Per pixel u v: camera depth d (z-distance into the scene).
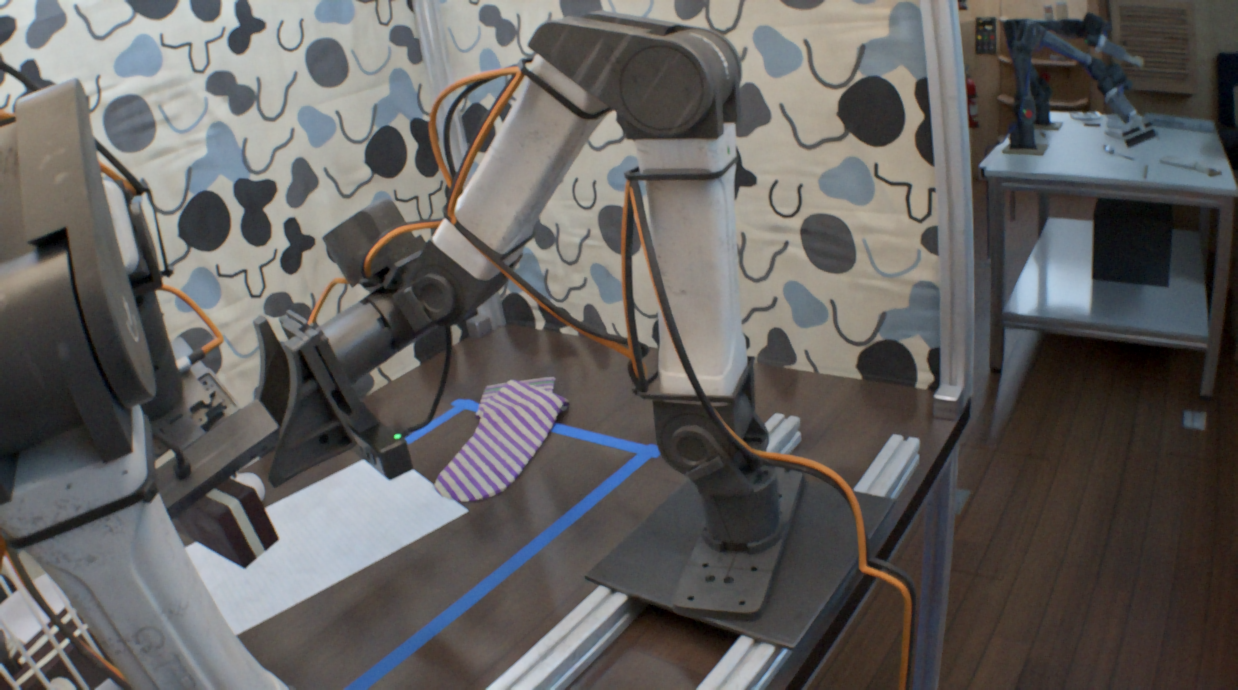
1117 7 2.992
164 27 0.822
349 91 1.064
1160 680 1.317
